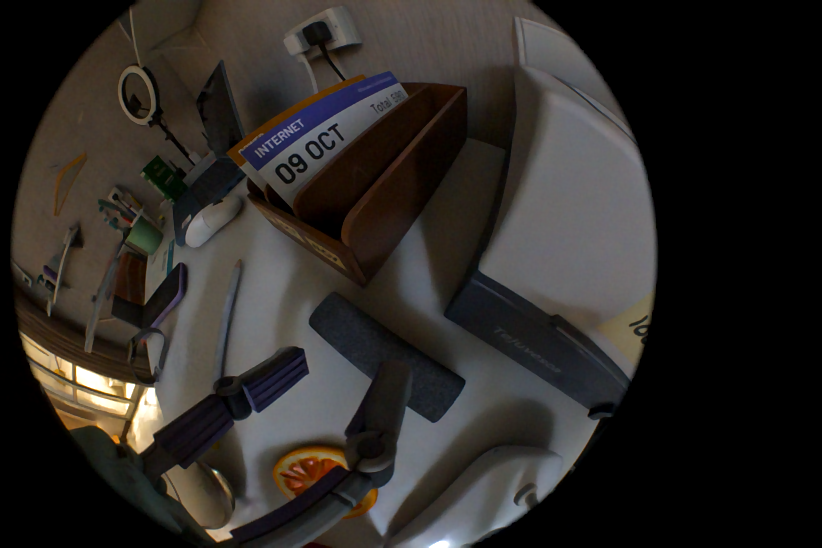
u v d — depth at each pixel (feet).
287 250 0.587
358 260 0.347
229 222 0.832
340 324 0.322
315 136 0.447
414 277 0.406
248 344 0.459
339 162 0.383
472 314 0.228
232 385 0.174
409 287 0.399
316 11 0.416
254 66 1.013
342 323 0.321
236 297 0.563
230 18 0.504
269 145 0.401
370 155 0.440
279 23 0.543
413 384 0.229
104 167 1.485
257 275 0.578
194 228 0.723
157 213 2.815
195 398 0.408
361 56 0.621
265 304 0.509
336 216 0.461
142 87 1.266
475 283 0.175
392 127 0.444
